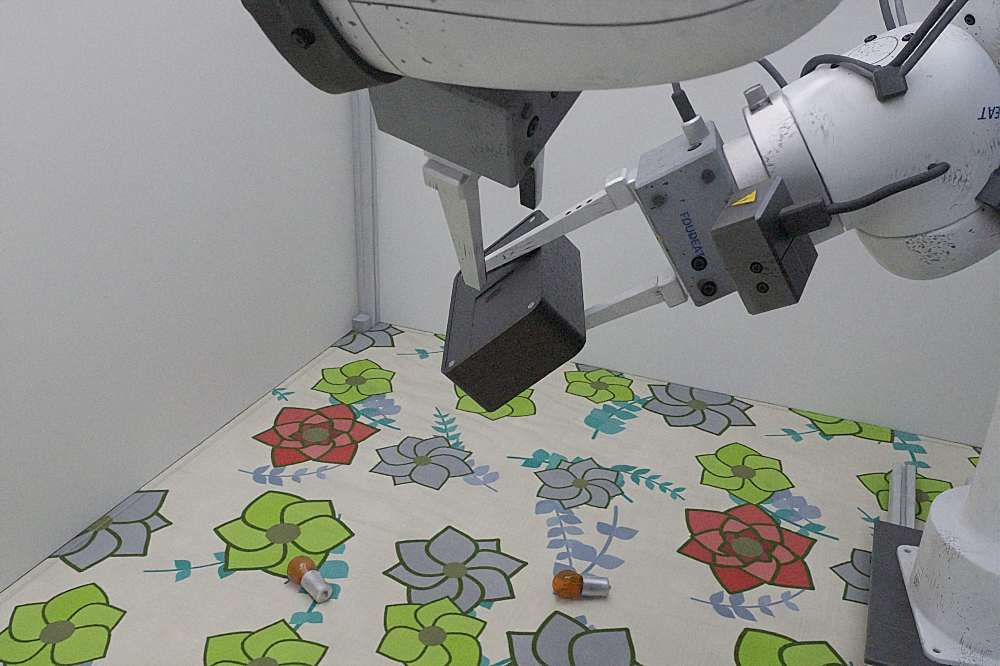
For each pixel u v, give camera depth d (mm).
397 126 352
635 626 719
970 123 406
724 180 440
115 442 816
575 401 1034
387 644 693
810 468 928
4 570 727
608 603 741
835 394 1011
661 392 1060
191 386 899
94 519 810
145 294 815
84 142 719
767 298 385
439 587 751
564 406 1023
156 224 811
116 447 818
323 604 729
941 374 960
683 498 874
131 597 728
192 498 847
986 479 651
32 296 701
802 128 426
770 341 1016
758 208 374
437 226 1117
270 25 226
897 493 858
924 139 410
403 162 1100
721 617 731
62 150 701
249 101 898
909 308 946
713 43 172
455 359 486
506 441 954
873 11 854
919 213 434
